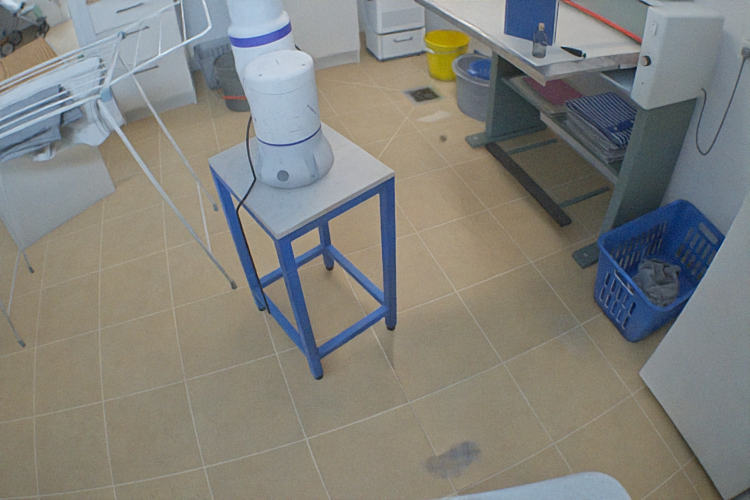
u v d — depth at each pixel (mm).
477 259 1832
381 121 2579
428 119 2574
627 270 1698
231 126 2645
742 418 899
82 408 1389
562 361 1473
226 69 2532
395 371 1503
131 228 2066
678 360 1154
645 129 1374
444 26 3214
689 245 1626
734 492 905
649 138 1414
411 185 2173
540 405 1366
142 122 2789
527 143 2378
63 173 2008
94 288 1803
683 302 1377
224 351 1581
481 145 2363
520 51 1286
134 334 1633
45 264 1916
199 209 2134
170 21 2467
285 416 1398
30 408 1363
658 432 1222
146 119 2812
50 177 1960
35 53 1927
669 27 1100
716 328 989
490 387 1433
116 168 2438
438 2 1626
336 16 2851
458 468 1243
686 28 1127
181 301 1747
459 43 2922
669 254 1735
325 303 1720
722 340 970
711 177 1510
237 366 1536
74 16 2611
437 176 2211
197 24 3061
